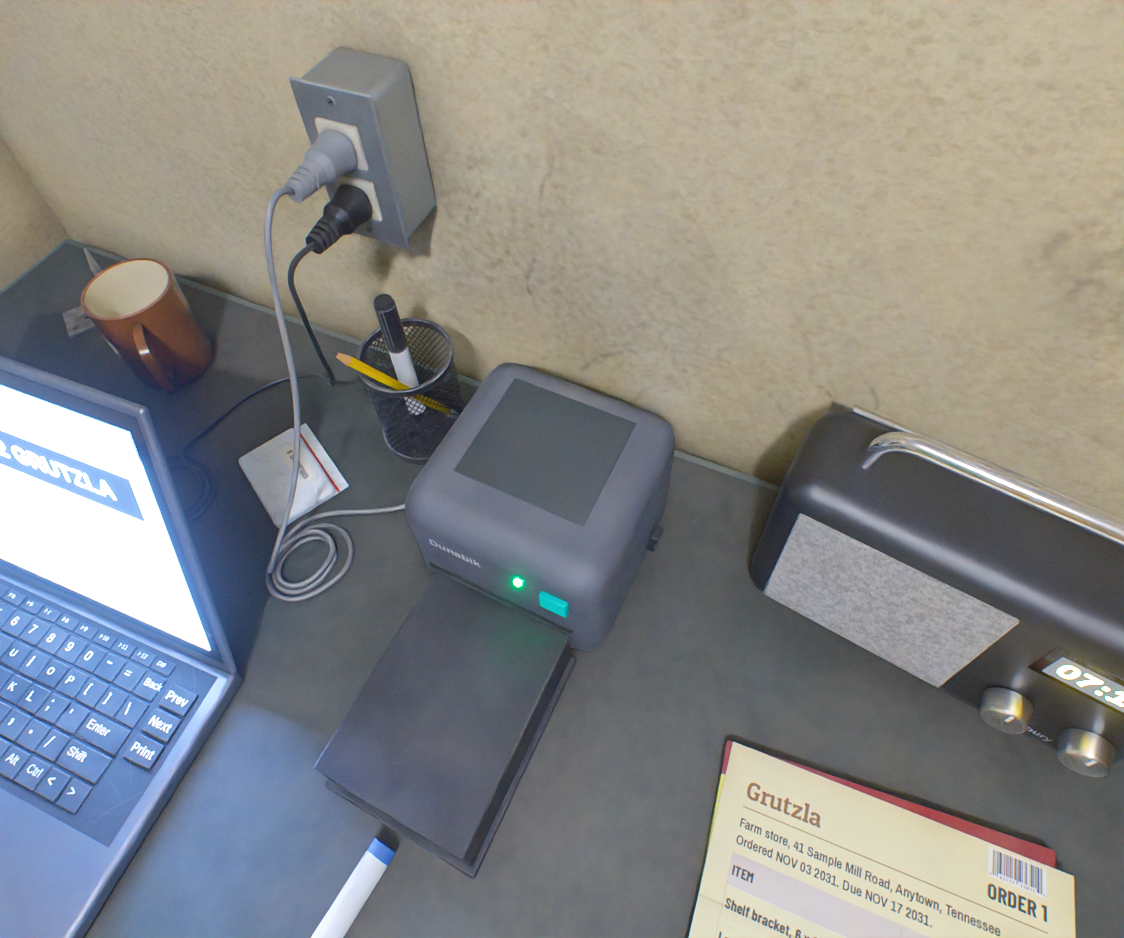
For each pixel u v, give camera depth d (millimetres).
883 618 451
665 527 581
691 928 414
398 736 449
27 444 426
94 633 526
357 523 594
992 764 471
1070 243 368
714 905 420
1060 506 363
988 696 436
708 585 551
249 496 613
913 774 469
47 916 426
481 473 465
